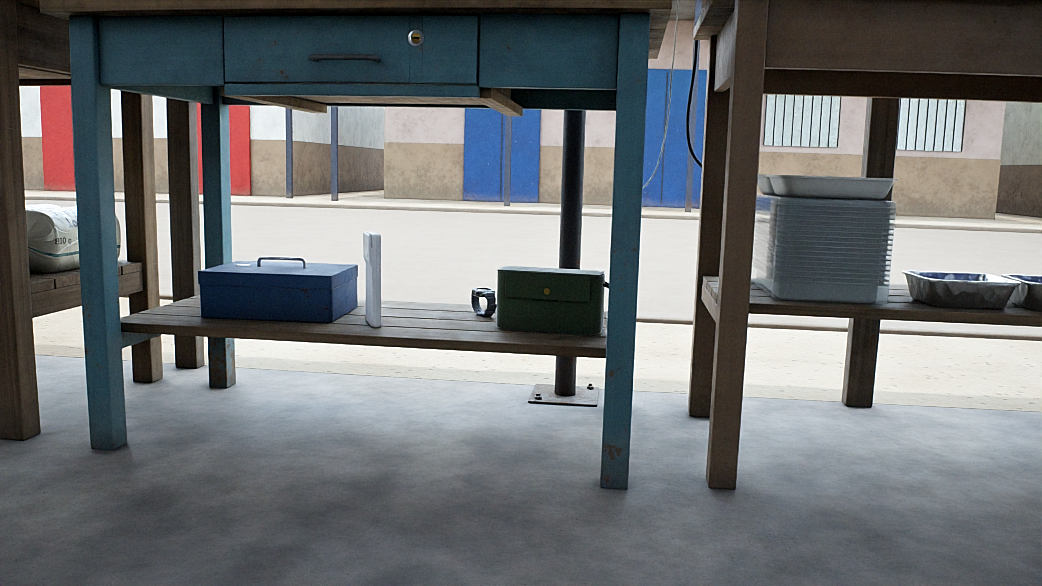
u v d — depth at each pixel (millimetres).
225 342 1810
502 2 1186
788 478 1370
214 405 1695
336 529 1132
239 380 1898
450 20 1235
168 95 1554
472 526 1156
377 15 1248
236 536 1099
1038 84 1546
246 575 994
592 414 1711
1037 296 1302
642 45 1200
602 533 1144
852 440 1578
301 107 1579
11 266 1389
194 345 1982
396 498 1247
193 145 1924
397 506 1217
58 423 1543
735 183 1242
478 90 1252
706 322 1680
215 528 1121
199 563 1020
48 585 948
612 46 1217
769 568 1050
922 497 1296
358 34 1255
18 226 1402
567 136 1741
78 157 1333
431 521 1168
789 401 1847
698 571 1039
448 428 1593
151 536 1088
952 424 1695
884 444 1557
